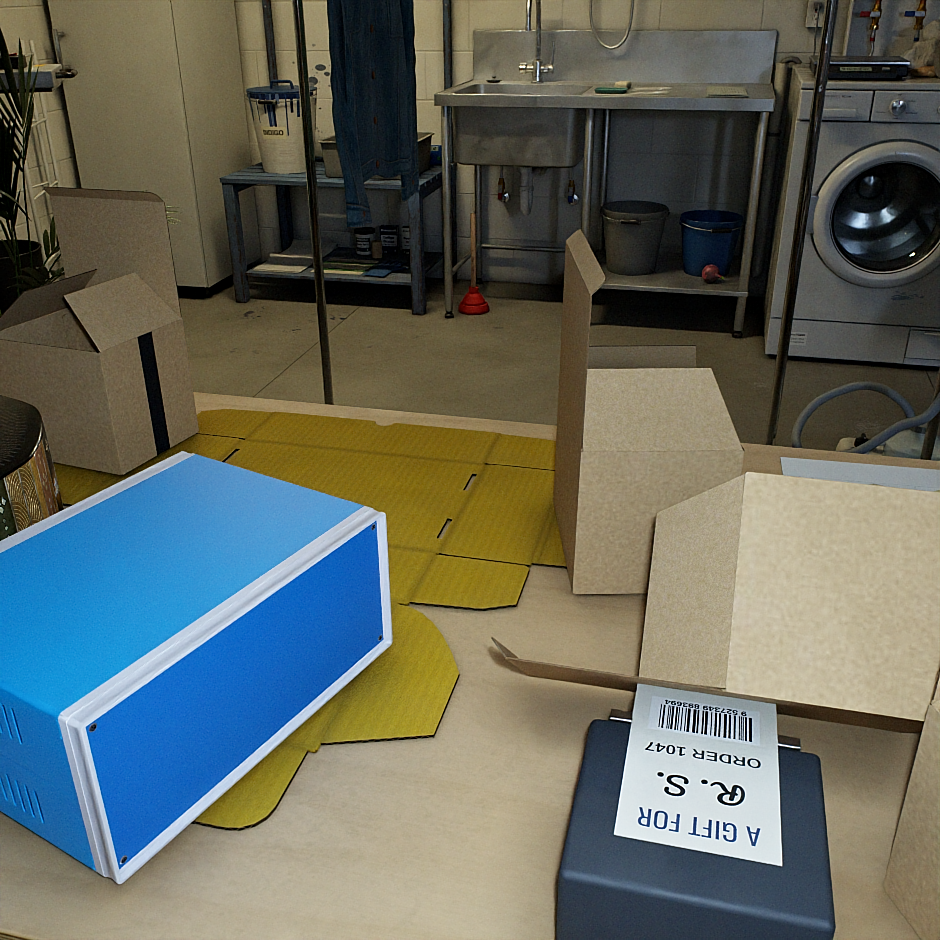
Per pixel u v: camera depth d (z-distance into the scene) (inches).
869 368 142.16
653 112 165.45
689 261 159.14
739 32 156.61
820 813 18.64
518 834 22.04
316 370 144.06
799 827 18.33
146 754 20.52
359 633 26.55
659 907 17.20
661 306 170.09
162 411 39.34
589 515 29.14
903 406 94.27
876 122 128.76
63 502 36.20
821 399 96.46
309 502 26.40
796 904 16.81
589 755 20.10
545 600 30.33
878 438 85.01
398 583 31.06
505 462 38.75
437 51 169.91
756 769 19.64
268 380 140.67
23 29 156.81
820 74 79.97
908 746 24.41
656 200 171.58
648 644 22.40
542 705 25.95
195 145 166.11
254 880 21.00
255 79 180.07
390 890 20.73
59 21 159.96
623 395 28.80
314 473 38.08
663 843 17.99
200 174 168.65
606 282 156.94
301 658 24.50
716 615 20.91
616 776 19.55
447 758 24.22
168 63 158.44
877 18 149.29
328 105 178.78
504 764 24.01
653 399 28.77
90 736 19.06
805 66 147.08
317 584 24.36
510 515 34.92
